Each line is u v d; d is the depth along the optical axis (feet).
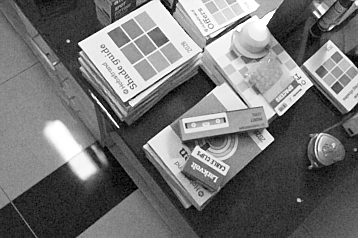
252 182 3.389
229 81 3.324
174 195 3.219
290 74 3.419
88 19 3.584
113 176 6.439
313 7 3.623
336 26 4.132
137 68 2.966
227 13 3.544
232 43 3.404
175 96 3.507
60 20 3.526
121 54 2.977
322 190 3.494
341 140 3.698
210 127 2.933
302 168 3.525
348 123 3.611
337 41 4.070
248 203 3.321
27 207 6.030
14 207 5.993
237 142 3.042
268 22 3.842
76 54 3.450
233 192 3.326
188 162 2.778
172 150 2.918
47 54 4.444
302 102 3.748
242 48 3.379
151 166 3.259
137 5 3.307
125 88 2.894
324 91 3.753
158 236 6.273
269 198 3.372
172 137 2.951
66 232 6.024
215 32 3.472
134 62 2.977
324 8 4.036
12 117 6.425
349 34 3.975
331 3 3.983
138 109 3.214
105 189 6.347
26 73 6.711
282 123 3.632
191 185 2.861
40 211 6.048
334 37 4.079
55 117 6.565
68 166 6.349
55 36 3.466
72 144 6.475
